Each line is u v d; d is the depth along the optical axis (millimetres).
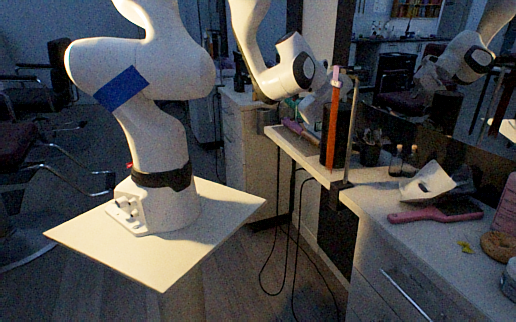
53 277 1683
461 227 756
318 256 1862
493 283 605
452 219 767
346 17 1258
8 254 1787
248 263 1789
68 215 2151
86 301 1552
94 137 3383
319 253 1868
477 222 779
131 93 573
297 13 1603
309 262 1814
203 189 857
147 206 662
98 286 1630
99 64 552
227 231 698
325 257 1806
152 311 1503
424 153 1011
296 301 1571
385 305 794
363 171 1003
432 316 660
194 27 4122
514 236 714
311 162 1048
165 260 614
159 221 680
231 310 1513
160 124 626
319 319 1488
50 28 4013
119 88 568
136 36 4409
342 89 1020
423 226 752
